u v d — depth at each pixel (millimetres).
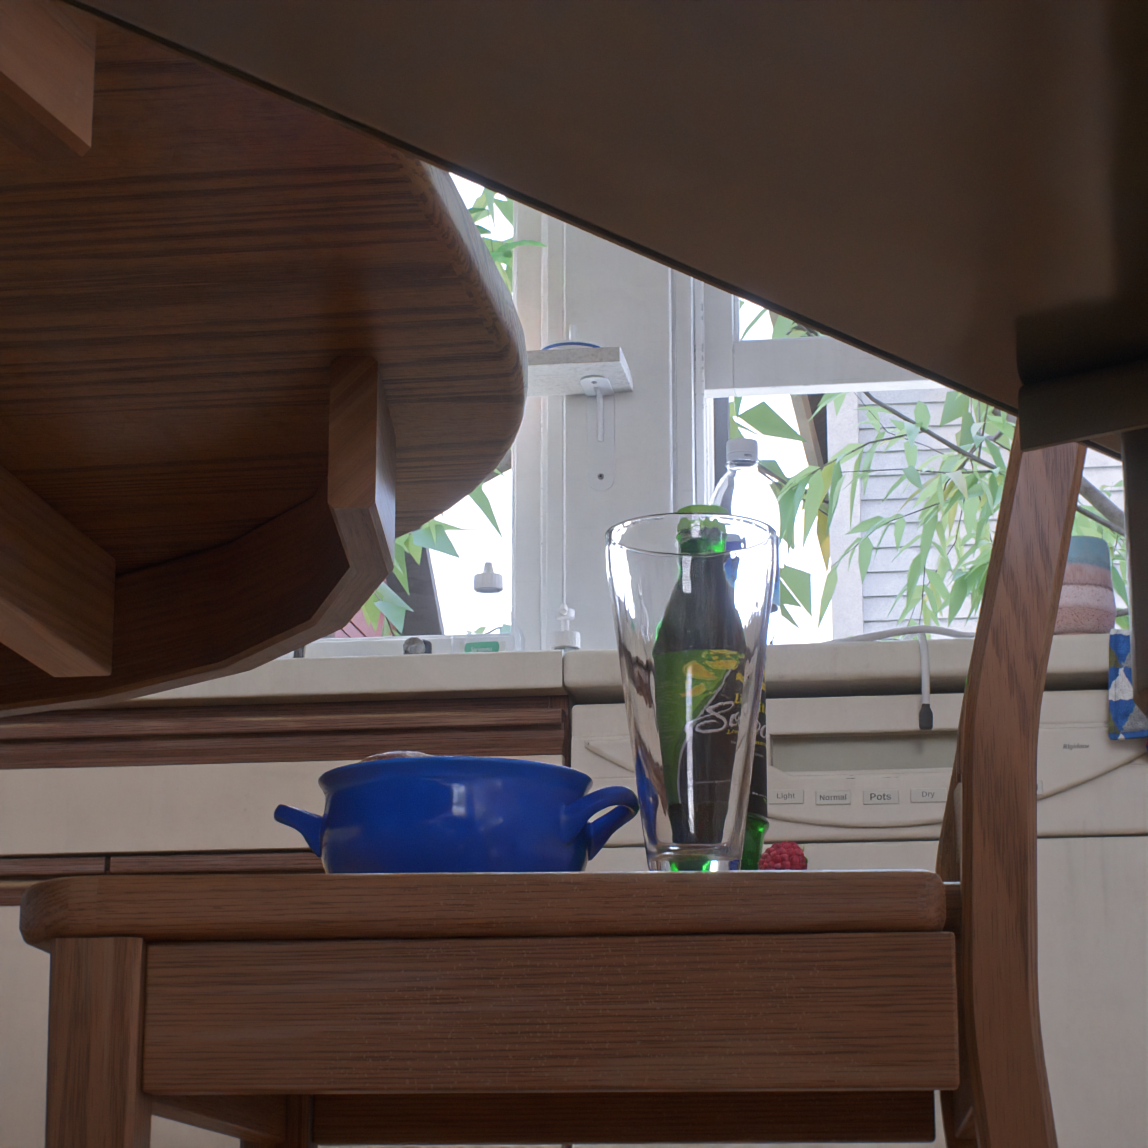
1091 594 2871
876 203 529
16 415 1484
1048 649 1229
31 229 1227
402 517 1676
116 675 1783
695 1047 1193
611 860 2880
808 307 584
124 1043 1205
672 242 548
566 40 461
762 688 1517
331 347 1378
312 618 1602
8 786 2981
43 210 1206
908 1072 1183
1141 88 479
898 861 2840
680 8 450
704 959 1201
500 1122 1579
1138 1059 2764
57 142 942
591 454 3639
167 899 1214
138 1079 1209
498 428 1507
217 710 2990
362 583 1515
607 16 452
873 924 1198
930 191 523
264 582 1669
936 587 6011
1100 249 552
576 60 468
